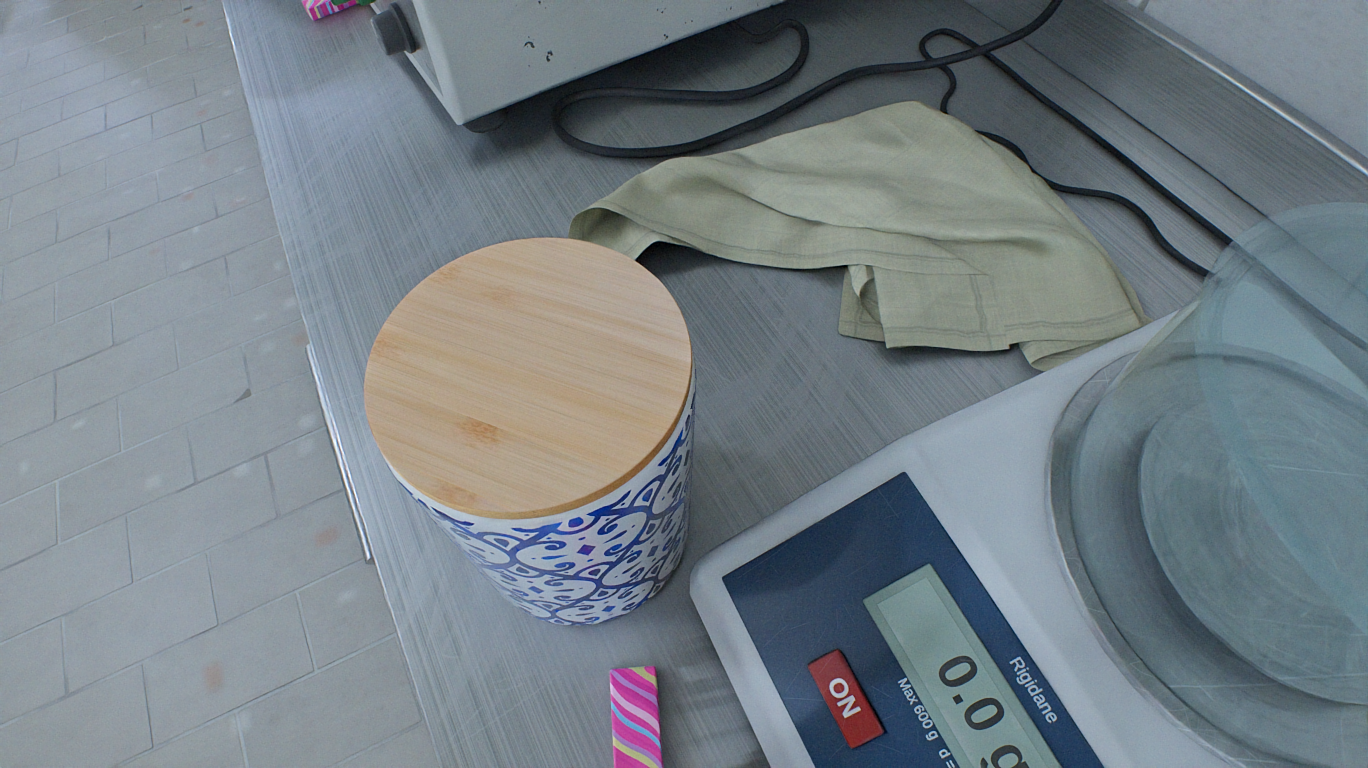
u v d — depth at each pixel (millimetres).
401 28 436
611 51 471
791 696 238
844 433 338
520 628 294
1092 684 203
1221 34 397
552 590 239
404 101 503
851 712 224
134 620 1092
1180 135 435
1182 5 410
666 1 464
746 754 263
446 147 471
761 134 464
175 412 1315
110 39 2129
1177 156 440
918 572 233
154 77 1980
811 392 352
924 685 220
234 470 1240
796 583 250
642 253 409
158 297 1484
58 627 1087
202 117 1848
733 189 417
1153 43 425
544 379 198
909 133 430
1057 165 438
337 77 526
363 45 549
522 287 217
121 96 1936
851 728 223
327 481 1221
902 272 381
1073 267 359
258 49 556
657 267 402
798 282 392
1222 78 396
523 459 184
